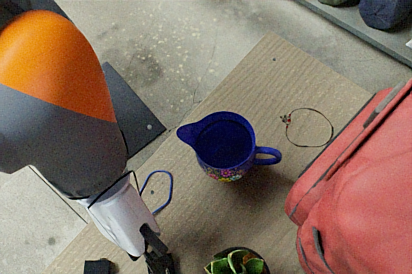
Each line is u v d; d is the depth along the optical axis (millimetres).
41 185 1563
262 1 1767
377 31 1540
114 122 440
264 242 632
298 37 1682
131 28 1788
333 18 1593
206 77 1659
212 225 650
